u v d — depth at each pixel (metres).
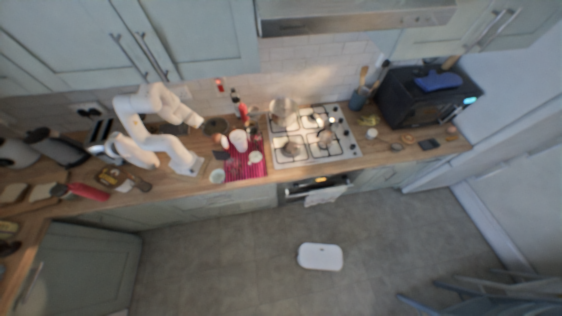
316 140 1.189
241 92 1.176
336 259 1.330
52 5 0.474
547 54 0.845
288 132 1.221
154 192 0.988
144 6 0.508
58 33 0.525
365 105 1.383
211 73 0.705
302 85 1.216
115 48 0.582
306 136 1.185
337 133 1.223
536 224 1.390
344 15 0.474
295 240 1.694
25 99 0.966
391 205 1.887
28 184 0.958
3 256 0.808
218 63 0.676
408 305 1.452
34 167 1.057
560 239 1.282
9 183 1.002
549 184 1.295
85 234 1.126
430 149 1.172
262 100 1.266
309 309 1.429
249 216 1.804
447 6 0.504
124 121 0.737
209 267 1.568
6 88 0.619
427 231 1.756
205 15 0.550
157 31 0.563
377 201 1.908
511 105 0.991
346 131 1.198
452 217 1.831
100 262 1.201
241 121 1.275
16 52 0.539
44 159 1.086
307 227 1.757
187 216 1.462
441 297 1.483
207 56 0.655
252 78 1.103
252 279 1.528
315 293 1.484
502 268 1.600
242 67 0.707
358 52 1.080
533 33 0.818
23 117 1.053
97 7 0.487
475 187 1.770
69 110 1.067
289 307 1.434
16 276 0.785
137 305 1.425
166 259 1.595
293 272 1.559
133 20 0.524
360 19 0.489
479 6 0.675
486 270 1.590
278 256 1.622
